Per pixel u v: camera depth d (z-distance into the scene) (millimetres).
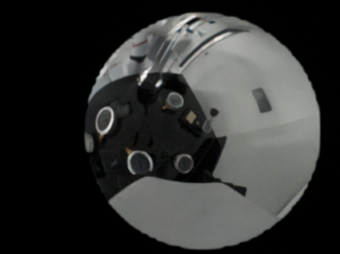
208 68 508
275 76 127
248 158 182
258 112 266
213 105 483
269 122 223
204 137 337
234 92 359
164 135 184
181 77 278
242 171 155
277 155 105
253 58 182
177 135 222
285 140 108
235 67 314
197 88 619
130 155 75
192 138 274
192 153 257
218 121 455
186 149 239
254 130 285
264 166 116
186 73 853
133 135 106
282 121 162
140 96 123
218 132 455
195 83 649
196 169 240
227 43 266
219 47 359
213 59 451
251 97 285
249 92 288
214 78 464
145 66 182
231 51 284
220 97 438
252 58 188
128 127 95
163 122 187
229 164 210
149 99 150
